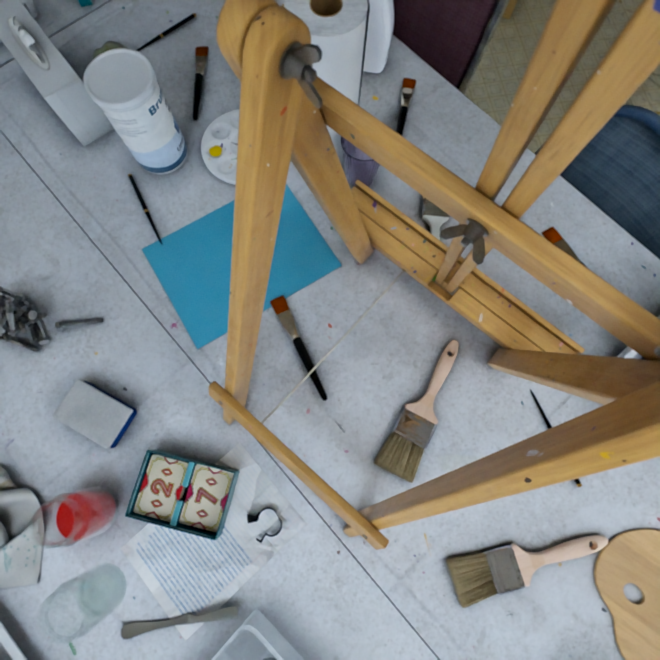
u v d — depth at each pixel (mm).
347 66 616
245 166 260
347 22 568
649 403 206
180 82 883
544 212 811
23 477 679
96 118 808
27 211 803
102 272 771
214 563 648
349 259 782
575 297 277
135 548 653
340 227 528
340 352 736
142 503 653
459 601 638
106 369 725
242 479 680
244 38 206
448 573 648
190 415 706
